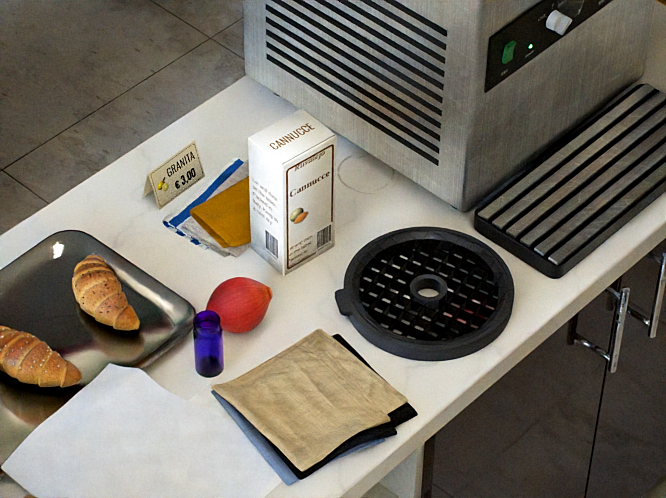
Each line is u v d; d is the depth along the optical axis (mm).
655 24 2972
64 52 4345
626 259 2636
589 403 2939
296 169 2472
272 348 2502
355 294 2538
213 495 2335
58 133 4158
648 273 2849
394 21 2516
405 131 2624
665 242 2837
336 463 2372
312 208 2545
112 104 4225
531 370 2706
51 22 4419
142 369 2449
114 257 2589
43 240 2606
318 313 2546
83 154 4112
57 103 4225
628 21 2705
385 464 2390
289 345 2506
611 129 2751
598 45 2674
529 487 2929
